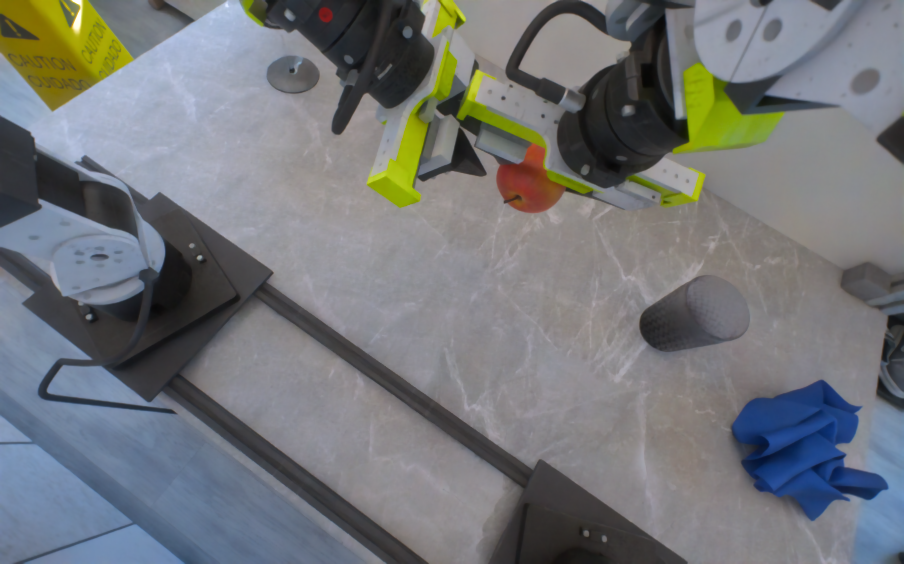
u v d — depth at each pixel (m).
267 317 0.485
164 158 0.548
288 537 0.993
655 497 0.467
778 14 0.118
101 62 0.811
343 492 0.426
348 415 0.456
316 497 0.407
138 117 0.567
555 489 0.431
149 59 0.608
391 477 0.438
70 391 1.050
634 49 0.184
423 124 0.287
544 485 0.431
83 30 0.766
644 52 0.176
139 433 1.035
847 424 0.496
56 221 0.284
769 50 0.122
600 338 0.534
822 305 0.603
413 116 0.280
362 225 0.550
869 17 0.102
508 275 0.551
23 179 0.260
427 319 0.512
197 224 0.491
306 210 0.547
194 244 0.461
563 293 0.552
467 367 0.495
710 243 0.619
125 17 1.552
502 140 0.295
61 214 0.280
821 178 0.551
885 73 0.100
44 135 0.537
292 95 0.619
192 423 0.432
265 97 0.610
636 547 0.407
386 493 0.432
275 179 0.559
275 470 0.408
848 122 0.487
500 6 0.618
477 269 0.548
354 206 0.559
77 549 0.703
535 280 0.554
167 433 1.043
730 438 0.506
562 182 0.283
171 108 0.580
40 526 0.695
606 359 0.524
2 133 0.260
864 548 1.169
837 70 0.110
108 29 0.830
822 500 0.456
